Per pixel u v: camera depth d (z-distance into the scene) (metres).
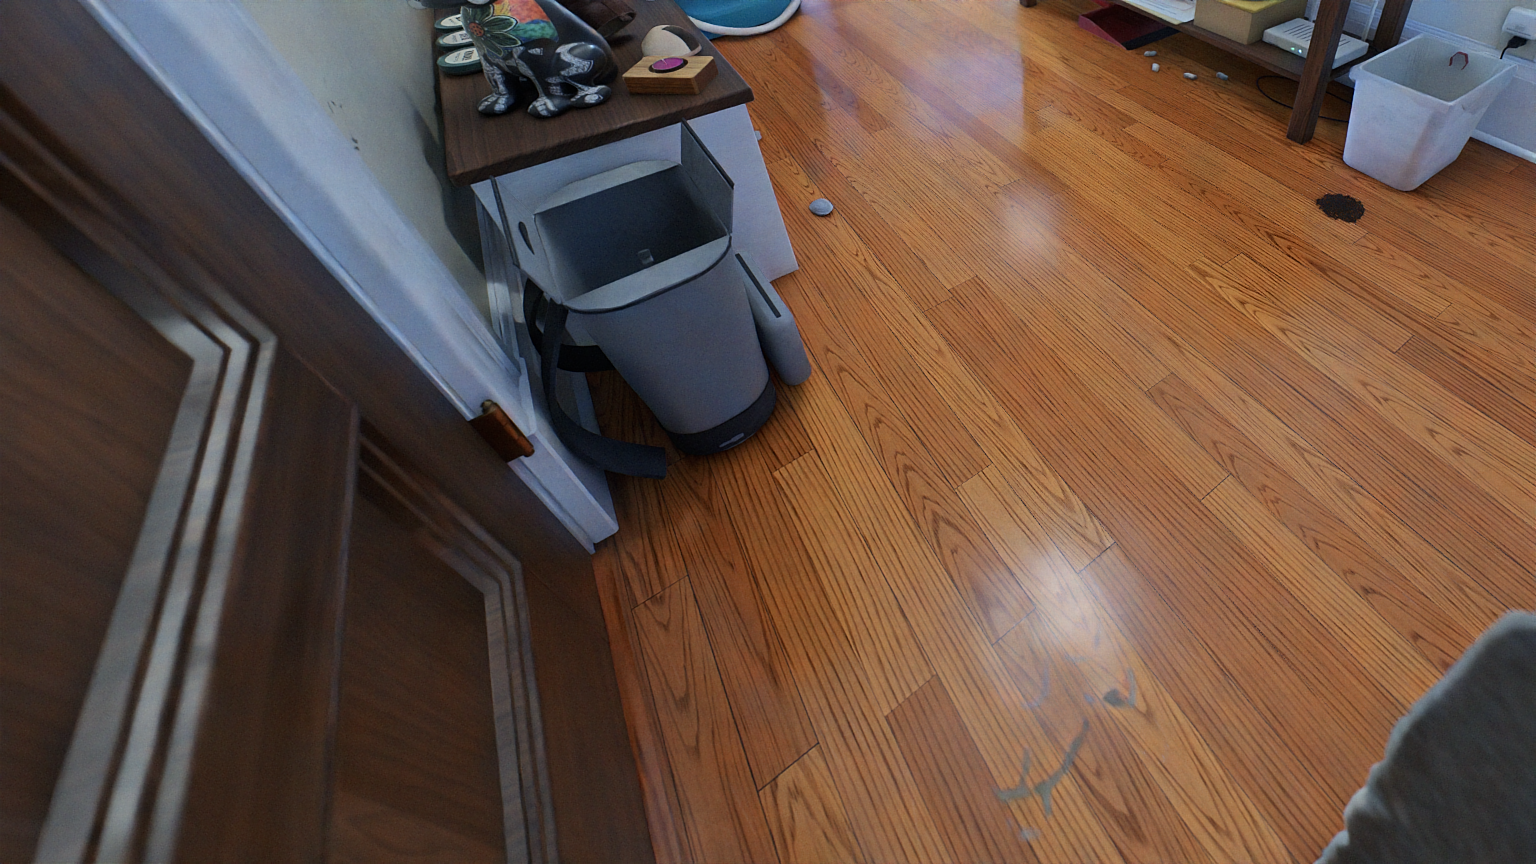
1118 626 0.752
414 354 0.585
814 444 0.935
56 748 0.230
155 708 0.253
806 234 1.301
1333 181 1.446
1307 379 1.025
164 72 0.424
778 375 1.030
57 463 0.274
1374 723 0.681
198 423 0.341
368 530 0.450
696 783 0.643
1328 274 1.213
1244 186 1.431
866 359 1.055
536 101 0.914
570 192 0.859
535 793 0.467
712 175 0.813
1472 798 0.290
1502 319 1.125
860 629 0.749
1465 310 1.142
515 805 0.454
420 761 0.397
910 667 0.720
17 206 0.307
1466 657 0.273
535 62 0.884
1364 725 0.680
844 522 0.846
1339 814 0.626
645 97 0.962
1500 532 0.838
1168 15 1.783
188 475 0.319
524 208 0.807
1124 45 2.002
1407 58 1.505
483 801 0.436
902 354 1.063
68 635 0.249
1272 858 0.602
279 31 0.622
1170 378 1.026
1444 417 0.972
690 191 0.918
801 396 0.999
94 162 0.335
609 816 0.547
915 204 1.378
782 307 0.934
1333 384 1.018
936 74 1.855
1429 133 1.307
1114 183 1.439
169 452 0.326
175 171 0.395
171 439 0.332
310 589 0.347
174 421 0.339
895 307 1.145
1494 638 0.256
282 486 0.361
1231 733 0.674
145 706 0.253
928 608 0.767
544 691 0.538
